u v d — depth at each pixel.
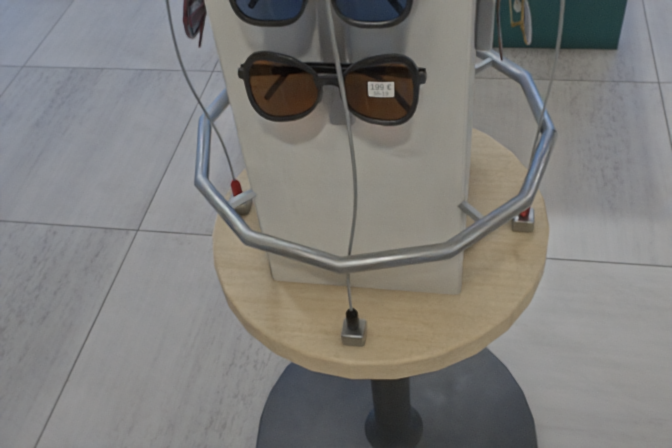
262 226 0.745
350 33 0.563
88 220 1.673
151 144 1.838
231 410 1.308
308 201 0.706
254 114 0.639
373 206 0.696
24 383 1.388
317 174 0.678
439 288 0.768
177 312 1.469
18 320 1.493
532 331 1.361
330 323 0.761
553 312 1.386
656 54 1.895
